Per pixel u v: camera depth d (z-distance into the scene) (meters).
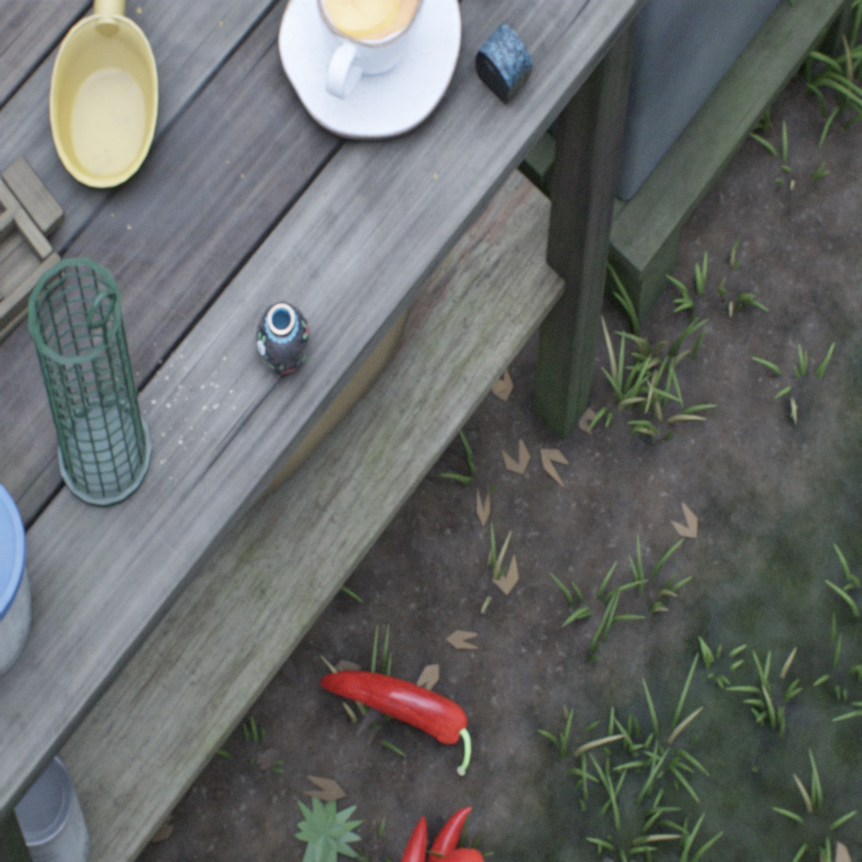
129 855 2.222
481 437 2.686
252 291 1.911
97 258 1.921
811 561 2.636
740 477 2.671
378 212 1.938
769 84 2.716
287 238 1.929
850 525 2.652
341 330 1.899
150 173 1.949
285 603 2.312
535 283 2.440
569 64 1.990
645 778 2.544
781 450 2.683
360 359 1.902
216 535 1.837
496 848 2.516
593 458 2.677
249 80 1.982
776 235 2.782
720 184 2.806
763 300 2.751
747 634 2.604
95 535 1.834
